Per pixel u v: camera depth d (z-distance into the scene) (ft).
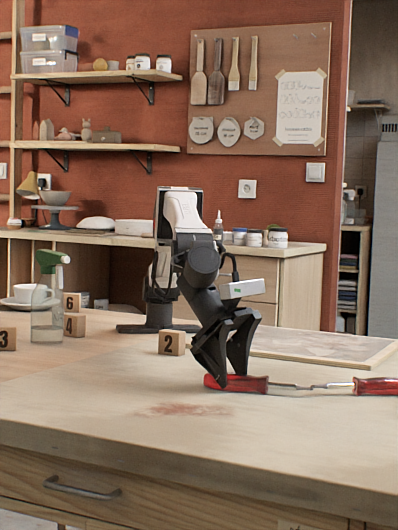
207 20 12.653
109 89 13.494
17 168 13.977
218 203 12.757
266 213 12.420
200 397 4.726
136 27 13.204
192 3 12.747
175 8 12.880
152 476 3.824
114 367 5.417
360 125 19.754
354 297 18.211
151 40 13.099
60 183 14.029
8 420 4.179
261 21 12.270
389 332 18.127
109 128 13.028
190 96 12.802
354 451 3.843
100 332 6.666
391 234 17.977
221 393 4.832
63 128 13.534
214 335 4.782
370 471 3.577
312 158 12.054
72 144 12.927
